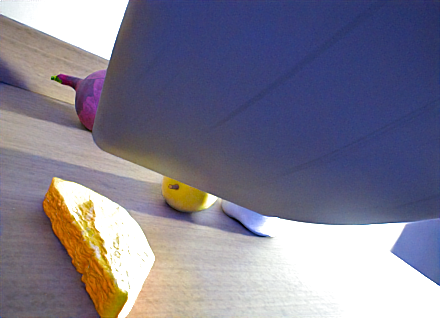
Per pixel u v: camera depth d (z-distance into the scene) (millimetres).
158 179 305
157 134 56
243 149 56
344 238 401
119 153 73
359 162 56
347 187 64
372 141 51
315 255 302
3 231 151
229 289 188
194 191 236
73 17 398
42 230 164
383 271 347
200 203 242
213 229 255
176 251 201
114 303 126
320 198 70
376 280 312
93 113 320
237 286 195
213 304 169
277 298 202
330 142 51
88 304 133
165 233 216
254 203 86
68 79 355
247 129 50
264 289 205
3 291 121
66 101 414
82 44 415
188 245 215
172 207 253
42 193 195
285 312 192
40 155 242
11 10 366
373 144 51
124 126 55
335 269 291
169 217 241
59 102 404
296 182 65
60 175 227
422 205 68
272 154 56
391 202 68
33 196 188
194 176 74
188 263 195
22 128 275
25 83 384
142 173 301
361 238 439
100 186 238
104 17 415
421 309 293
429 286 371
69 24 399
